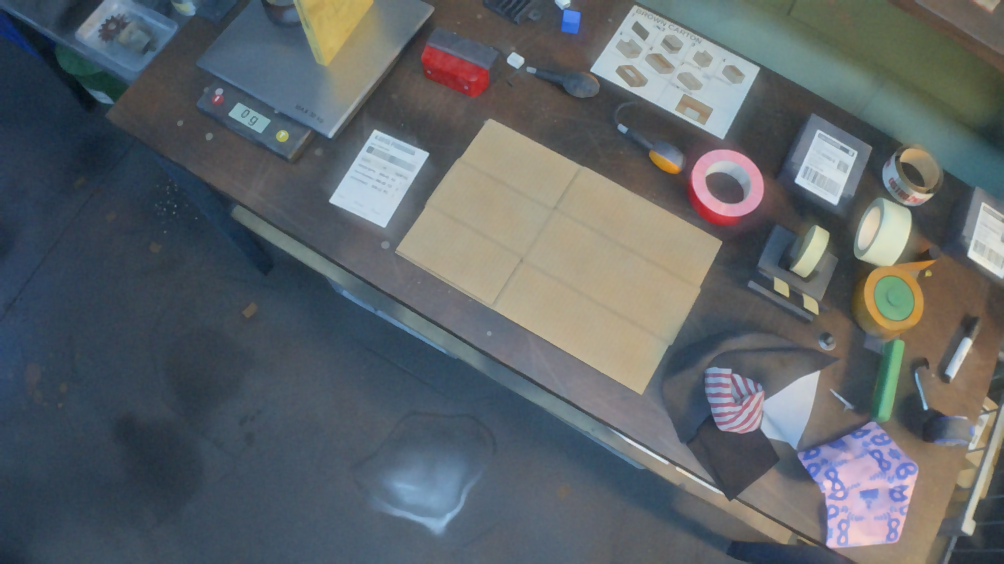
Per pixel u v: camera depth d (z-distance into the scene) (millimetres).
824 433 1006
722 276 1092
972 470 1566
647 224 1114
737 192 1142
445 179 1141
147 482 1820
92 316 1983
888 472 922
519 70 1215
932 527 950
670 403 1020
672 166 1121
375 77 1156
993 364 1036
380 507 1807
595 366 1037
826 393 1027
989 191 1137
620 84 1212
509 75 1210
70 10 1393
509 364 1046
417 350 1952
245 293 2009
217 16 1267
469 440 1868
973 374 1032
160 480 1822
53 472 1821
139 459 1841
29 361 1933
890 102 1123
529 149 1160
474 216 1119
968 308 1070
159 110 1202
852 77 1131
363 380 1923
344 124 1163
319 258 1660
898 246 1011
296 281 2021
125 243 2064
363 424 1882
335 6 1096
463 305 1077
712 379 1000
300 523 1791
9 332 1964
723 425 986
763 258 1081
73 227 2084
